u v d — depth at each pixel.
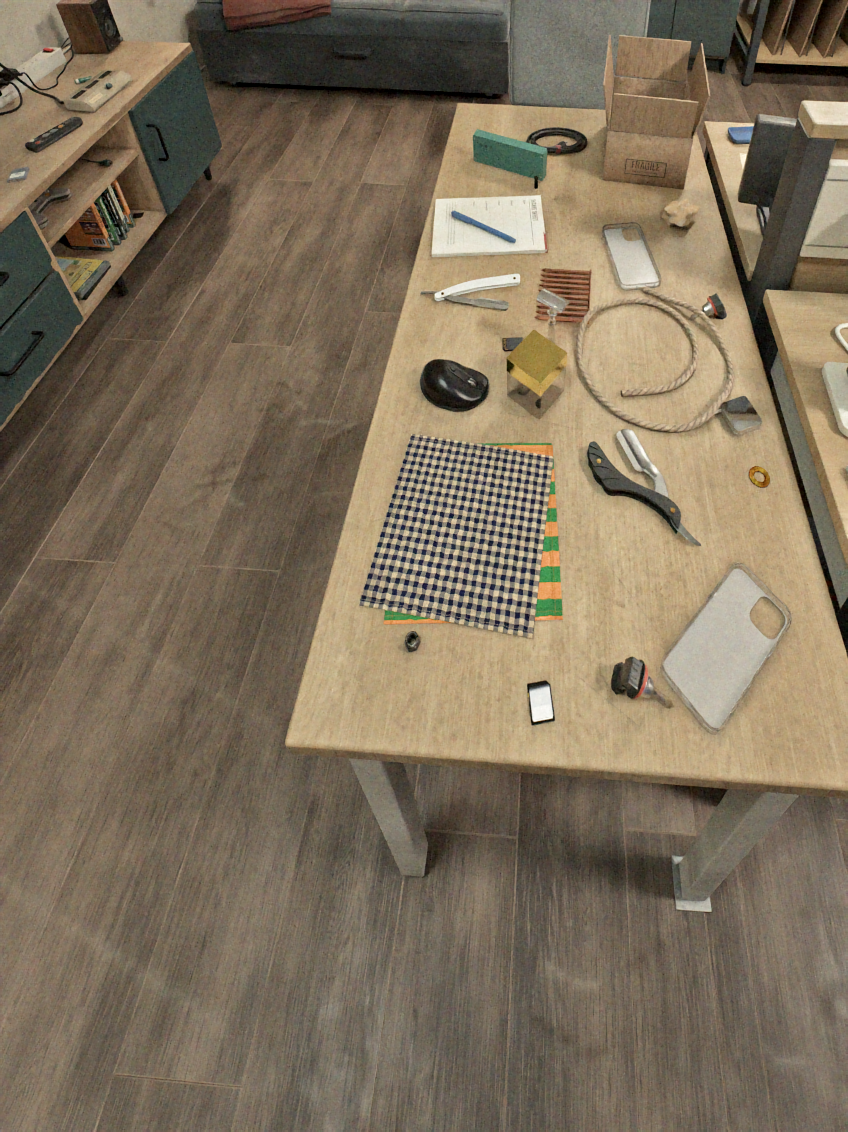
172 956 0.987
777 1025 0.946
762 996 0.967
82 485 1.562
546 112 1.495
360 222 2.346
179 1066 0.909
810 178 0.895
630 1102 0.892
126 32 2.575
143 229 2.097
